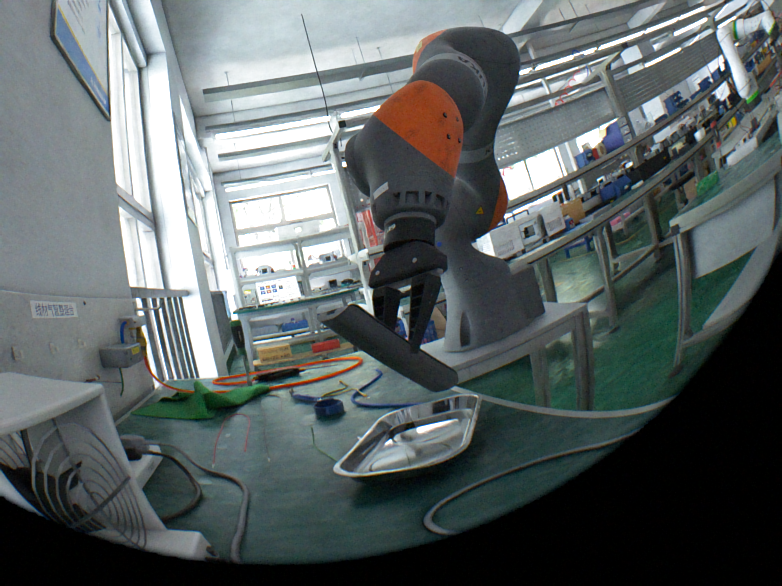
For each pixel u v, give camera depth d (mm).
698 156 1990
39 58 849
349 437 408
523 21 5024
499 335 741
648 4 5475
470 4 4836
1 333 381
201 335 2368
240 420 573
